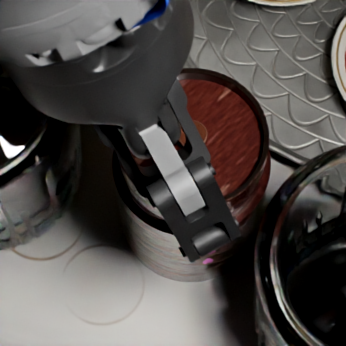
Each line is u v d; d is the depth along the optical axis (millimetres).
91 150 566
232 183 448
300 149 563
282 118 571
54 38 278
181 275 523
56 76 321
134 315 526
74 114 346
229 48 590
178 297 530
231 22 598
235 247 500
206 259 498
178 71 350
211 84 468
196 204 359
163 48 333
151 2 299
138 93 341
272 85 580
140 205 460
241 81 581
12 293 532
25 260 540
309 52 589
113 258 540
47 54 288
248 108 463
